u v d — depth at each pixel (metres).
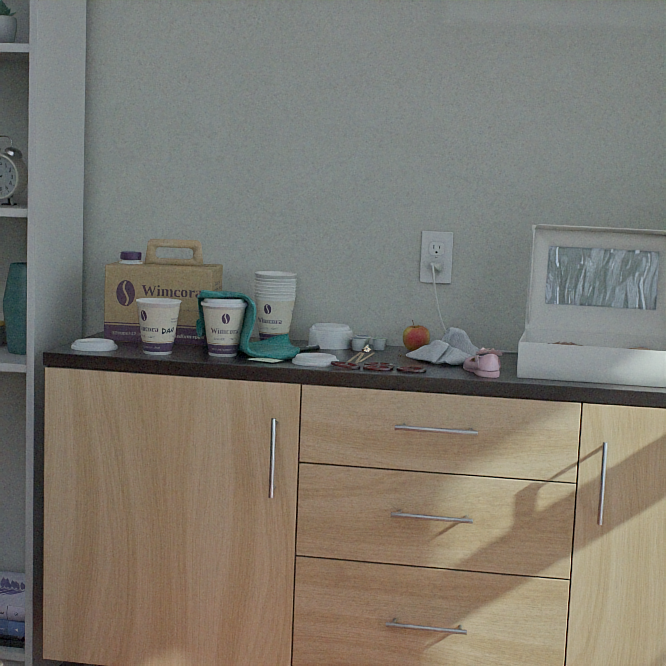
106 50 2.988
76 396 2.637
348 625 2.598
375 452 2.545
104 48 2.988
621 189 2.830
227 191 2.980
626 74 2.799
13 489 3.116
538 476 2.496
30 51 2.693
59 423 2.650
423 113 2.883
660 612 2.488
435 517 2.505
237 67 2.941
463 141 2.875
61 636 2.708
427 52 2.865
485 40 2.841
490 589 2.539
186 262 2.858
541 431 2.484
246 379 2.587
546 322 2.740
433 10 2.852
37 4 2.678
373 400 2.533
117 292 2.809
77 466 2.655
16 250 3.040
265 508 2.597
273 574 2.611
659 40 2.778
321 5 2.892
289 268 2.977
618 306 2.715
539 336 2.741
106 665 2.699
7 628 2.884
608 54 2.800
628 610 2.498
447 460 2.522
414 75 2.876
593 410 2.463
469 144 2.874
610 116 2.815
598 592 2.503
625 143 2.817
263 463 2.587
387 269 2.939
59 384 2.640
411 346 2.826
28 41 2.974
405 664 2.587
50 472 2.667
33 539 2.829
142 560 2.656
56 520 2.678
